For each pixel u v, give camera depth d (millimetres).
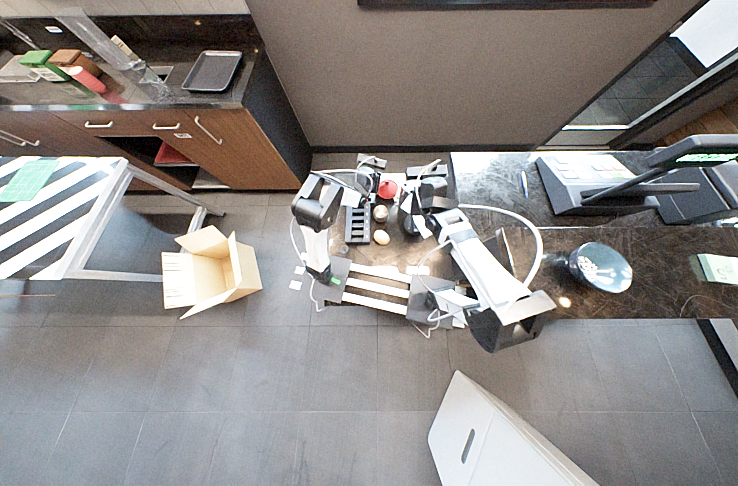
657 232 429
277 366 1282
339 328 1359
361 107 1435
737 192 522
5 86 922
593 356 1289
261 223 1645
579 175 647
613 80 1302
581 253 393
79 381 1261
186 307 1415
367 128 1622
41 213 881
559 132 1731
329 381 1251
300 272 711
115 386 1251
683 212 607
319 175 396
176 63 973
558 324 1357
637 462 1105
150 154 1337
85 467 1116
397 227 804
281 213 1677
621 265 360
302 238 1595
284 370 1274
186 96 888
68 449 1144
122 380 1262
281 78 1237
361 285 693
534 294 248
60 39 1030
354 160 1871
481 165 740
